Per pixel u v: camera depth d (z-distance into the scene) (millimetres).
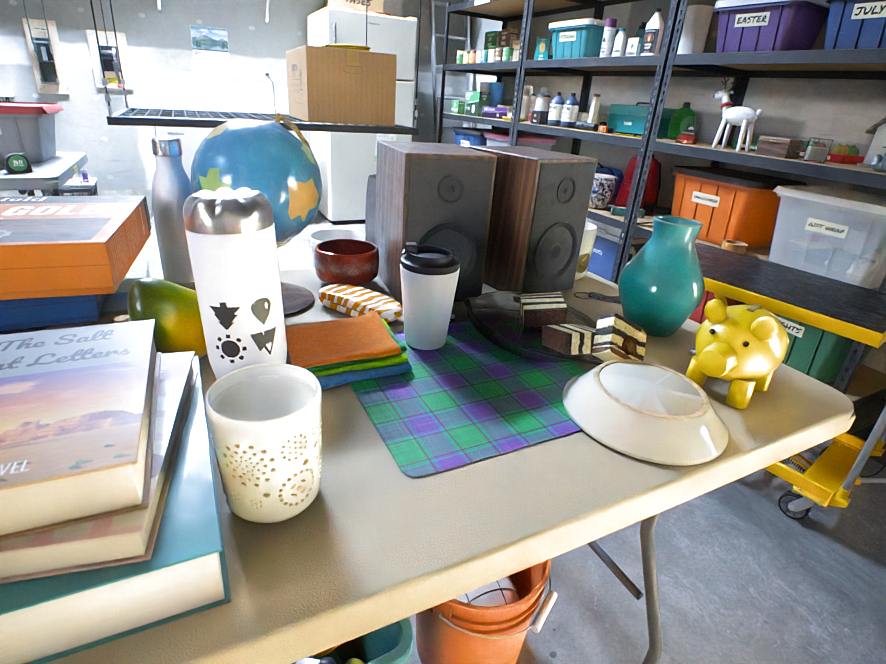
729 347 607
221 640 325
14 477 284
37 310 567
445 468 494
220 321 414
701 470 523
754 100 2549
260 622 339
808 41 2015
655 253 783
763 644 1106
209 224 379
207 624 334
